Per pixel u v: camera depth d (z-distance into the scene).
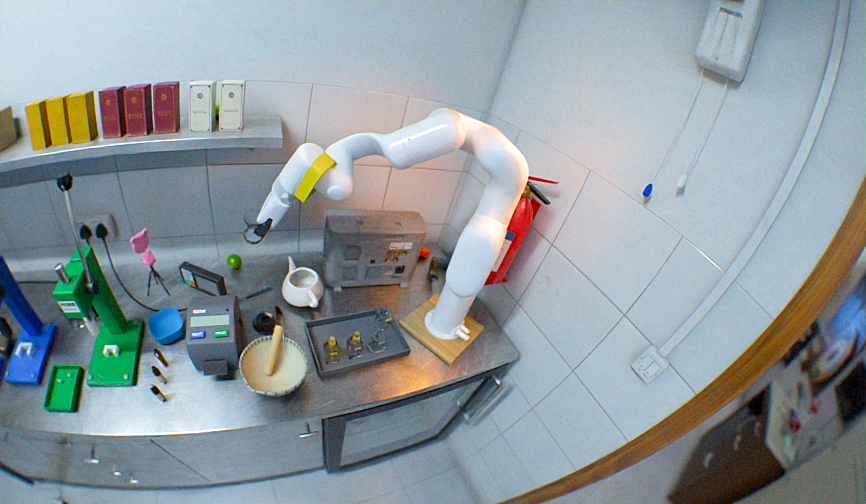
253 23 0.558
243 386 0.606
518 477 0.964
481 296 1.158
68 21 0.266
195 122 0.523
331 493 1.063
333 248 0.873
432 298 1.033
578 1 0.634
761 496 0.557
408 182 1.090
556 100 0.782
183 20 0.462
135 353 0.523
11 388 0.236
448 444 1.416
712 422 1.735
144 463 0.539
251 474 0.860
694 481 1.053
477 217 0.685
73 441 0.349
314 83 0.736
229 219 0.860
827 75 0.161
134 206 0.662
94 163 0.521
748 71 0.318
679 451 1.490
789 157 0.284
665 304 0.555
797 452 0.579
